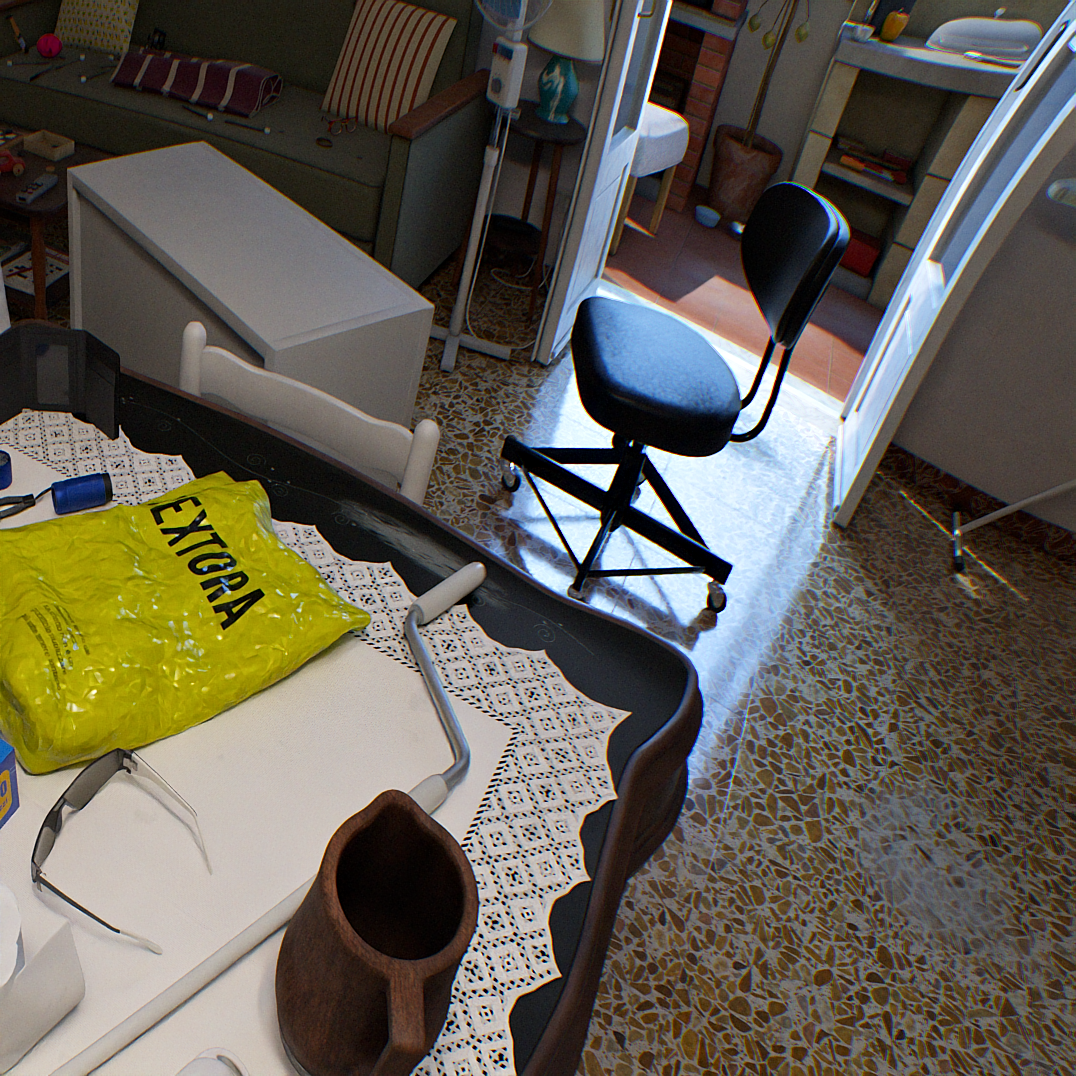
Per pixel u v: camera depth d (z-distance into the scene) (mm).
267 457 1132
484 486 2420
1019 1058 1369
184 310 1601
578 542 2281
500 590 984
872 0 3024
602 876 762
